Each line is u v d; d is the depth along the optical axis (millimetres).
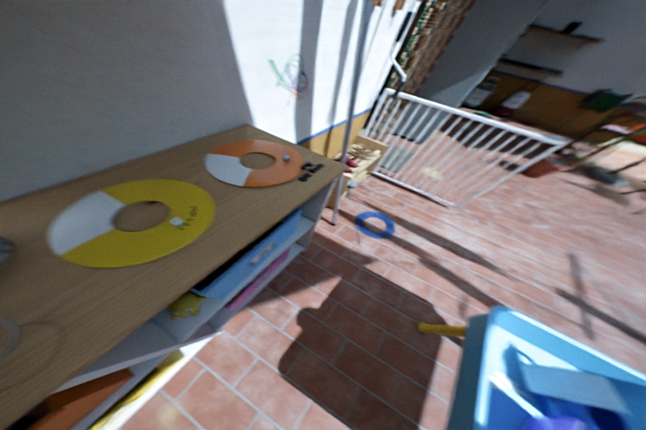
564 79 3032
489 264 1336
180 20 341
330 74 763
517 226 1636
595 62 2785
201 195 383
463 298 1147
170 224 331
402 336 971
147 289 267
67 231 300
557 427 492
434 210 1627
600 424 546
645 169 2855
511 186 2042
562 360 686
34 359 209
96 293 256
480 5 1411
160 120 422
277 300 1002
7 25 232
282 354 859
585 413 513
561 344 639
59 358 212
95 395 365
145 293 264
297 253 1103
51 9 246
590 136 3344
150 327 481
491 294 1189
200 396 742
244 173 442
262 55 498
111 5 277
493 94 3552
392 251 1298
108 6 276
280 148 528
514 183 2090
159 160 440
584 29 2639
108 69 316
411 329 998
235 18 400
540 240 1562
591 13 2532
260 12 428
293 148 547
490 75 3393
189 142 500
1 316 228
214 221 354
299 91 693
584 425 507
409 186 1690
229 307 718
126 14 292
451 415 544
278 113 689
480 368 563
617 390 633
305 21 526
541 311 1160
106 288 261
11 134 287
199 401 733
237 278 567
